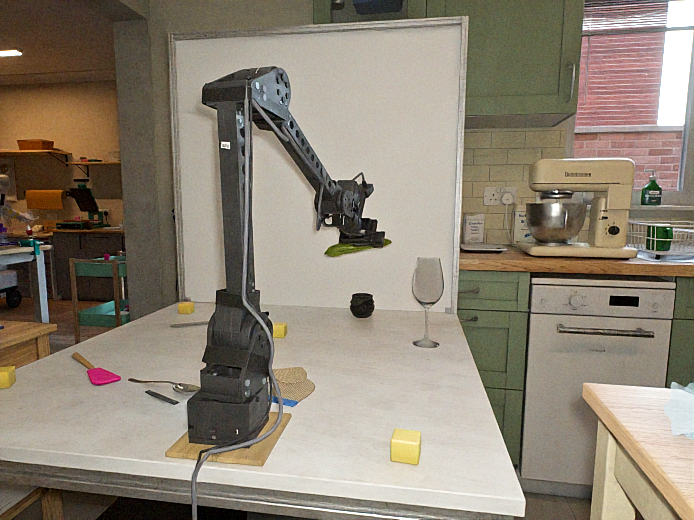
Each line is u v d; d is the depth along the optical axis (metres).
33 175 5.497
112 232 4.762
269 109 0.675
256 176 1.556
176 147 1.568
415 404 0.815
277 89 0.698
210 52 1.527
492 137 2.065
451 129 1.436
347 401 0.825
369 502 0.596
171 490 0.647
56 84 5.289
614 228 1.599
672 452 0.397
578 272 1.497
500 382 1.609
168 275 2.457
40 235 4.890
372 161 1.488
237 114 0.639
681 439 0.419
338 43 1.458
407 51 1.428
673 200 2.088
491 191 2.086
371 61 1.449
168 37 1.523
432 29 1.408
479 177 2.097
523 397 1.623
